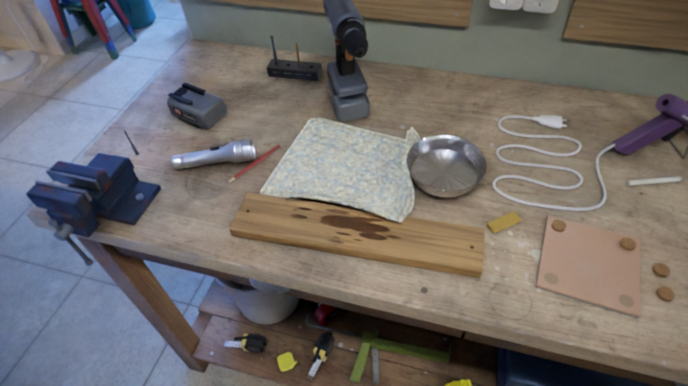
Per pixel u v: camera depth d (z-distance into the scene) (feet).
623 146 2.913
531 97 3.419
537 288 2.384
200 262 2.661
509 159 3.006
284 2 3.619
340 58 3.076
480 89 3.509
